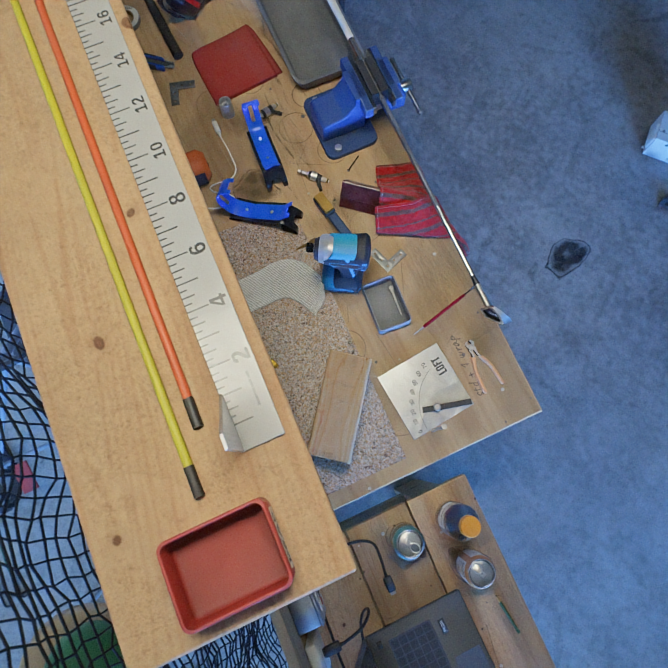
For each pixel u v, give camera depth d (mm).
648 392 2121
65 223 500
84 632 1269
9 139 518
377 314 1245
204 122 1353
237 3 1432
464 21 2491
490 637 1237
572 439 2077
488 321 1247
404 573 1266
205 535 439
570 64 2446
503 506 2020
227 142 1341
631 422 2094
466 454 2061
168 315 482
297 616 1007
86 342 476
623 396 2116
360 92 1234
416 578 1263
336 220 1273
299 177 1322
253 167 1327
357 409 1107
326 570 436
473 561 1160
